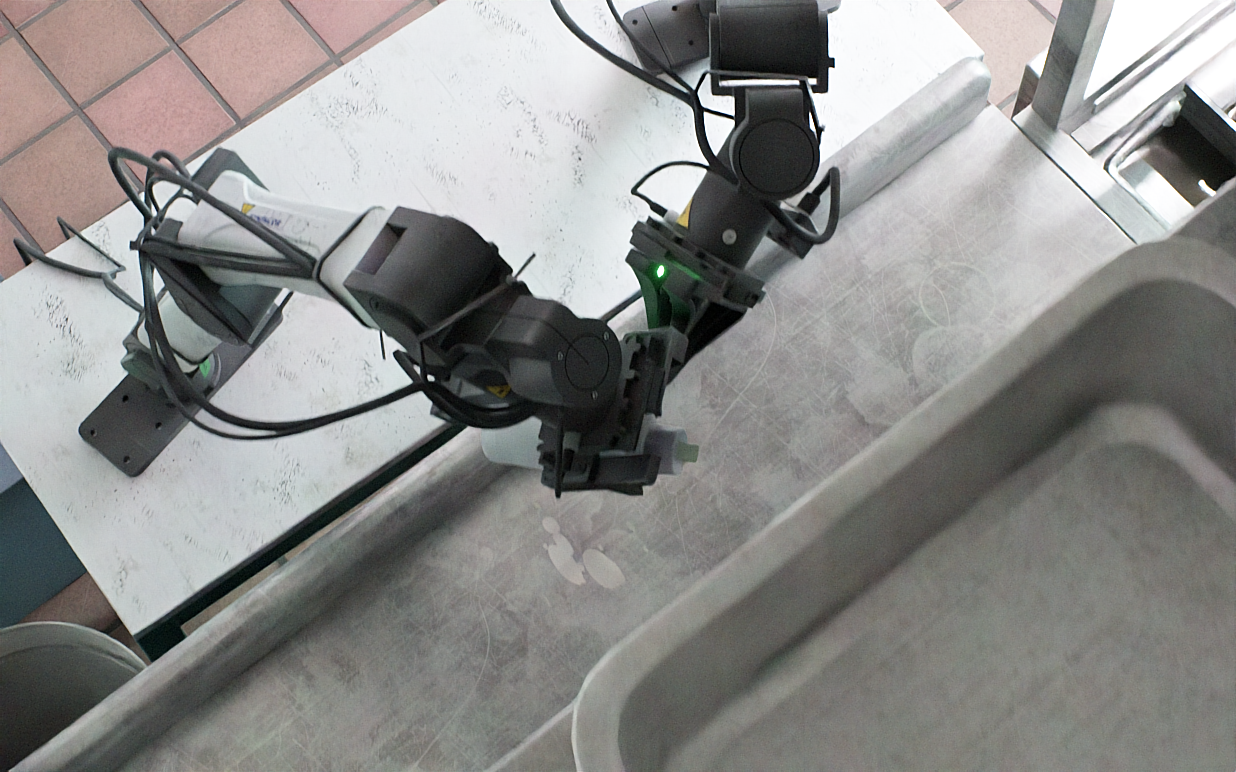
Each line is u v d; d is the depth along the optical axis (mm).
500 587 1902
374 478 1997
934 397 866
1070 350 892
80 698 2635
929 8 2147
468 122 2110
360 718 1861
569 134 2103
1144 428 963
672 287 1531
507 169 2090
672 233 1551
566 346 1420
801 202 1652
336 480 1975
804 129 1472
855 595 928
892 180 2043
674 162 1561
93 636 2423
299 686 1872
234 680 1876
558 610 1893
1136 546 945
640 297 2062
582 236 2062
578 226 2066
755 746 915
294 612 1856
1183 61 2083
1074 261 2007
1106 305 883
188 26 3140
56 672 2548
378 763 1846
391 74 2132
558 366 1418
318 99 2124
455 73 2131
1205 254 886
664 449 1607
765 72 1540
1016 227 2021
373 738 1854
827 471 1935
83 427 1989
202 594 1951
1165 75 2078
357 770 1844
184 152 3063
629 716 838
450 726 1856
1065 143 2053
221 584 1965
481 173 2089
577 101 2117
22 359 2027
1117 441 963
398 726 1857
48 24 3147
